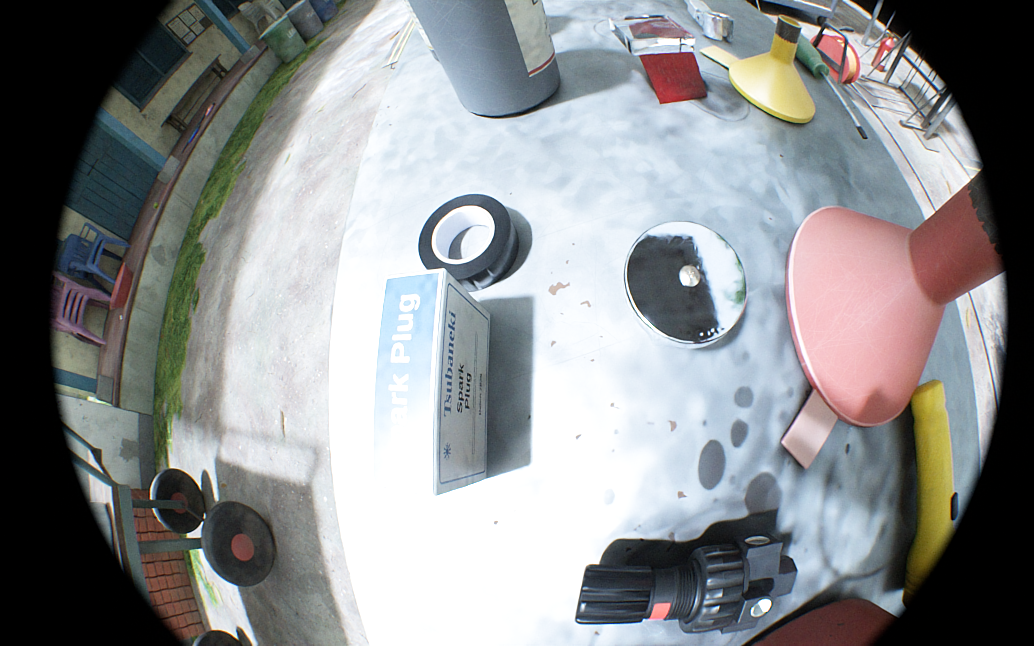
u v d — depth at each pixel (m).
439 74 0.295
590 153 0.221
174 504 0.823
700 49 0.242
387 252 0.231
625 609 0.101
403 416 0.130
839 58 0.775
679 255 0.124
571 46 0.270
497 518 0.167
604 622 0.102
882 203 0.160
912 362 0.093
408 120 0.276
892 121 0.875
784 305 0.165
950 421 0.097
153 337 1.555
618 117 0.227
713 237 0.123
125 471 0.973
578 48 0.267
